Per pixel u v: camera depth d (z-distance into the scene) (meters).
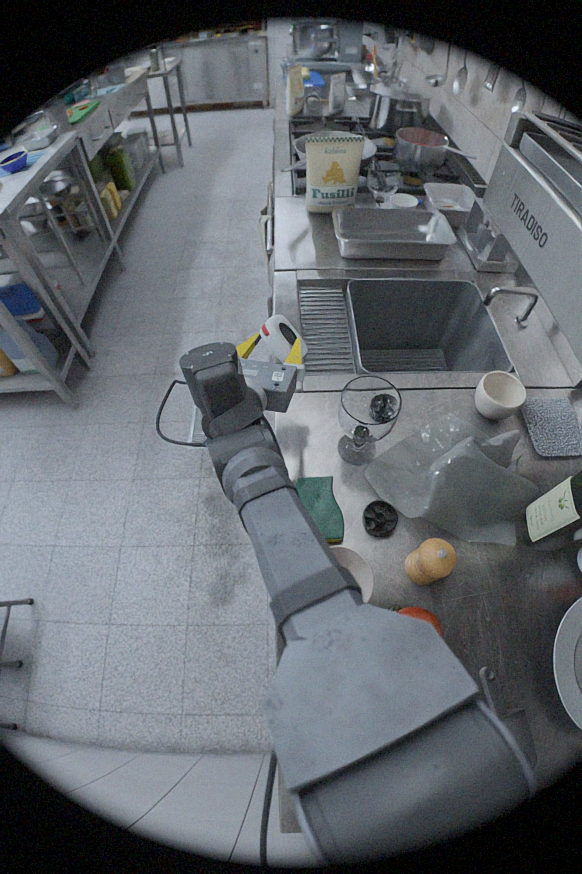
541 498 0.557
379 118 1.326
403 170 1.256
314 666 0.150
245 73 3.640
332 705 0.136
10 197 1.222
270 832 0.564
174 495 1.585
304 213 1.090
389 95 1.239
